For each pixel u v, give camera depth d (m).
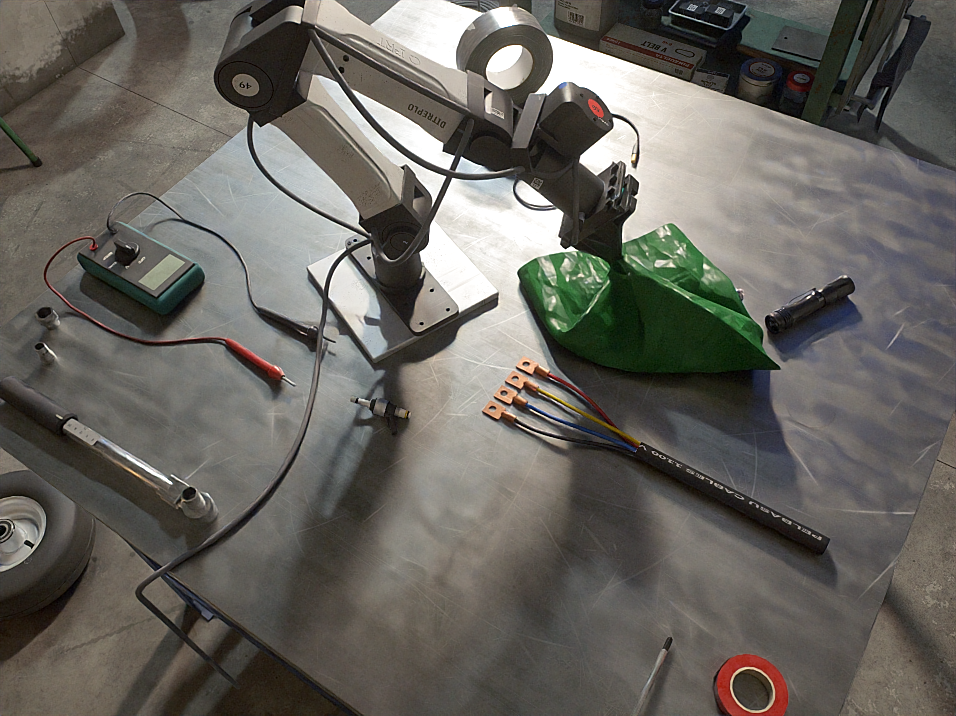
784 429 0.957
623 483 0.925
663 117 1.296
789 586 0.848
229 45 0.798
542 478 0.933
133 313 1.103
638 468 0.935
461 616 0.844
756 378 1.000
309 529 0.908
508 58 1.405
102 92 2.805
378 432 0.977
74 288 1.134
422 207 0.991
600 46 2.480
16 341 1.083
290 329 1.075
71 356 1.064
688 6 2.558
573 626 0.833
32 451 0.982
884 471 0.920
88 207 2.470
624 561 0.871
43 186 2.534
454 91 0.840
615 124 1.291
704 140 1.260
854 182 1.193
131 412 1.009
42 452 0.981
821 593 0.842
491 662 0.816
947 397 0.973
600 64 1.384
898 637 1.635
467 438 0.968
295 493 0.935
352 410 0.997
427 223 0.855
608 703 0.789
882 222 1.144
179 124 2.685
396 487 0.934
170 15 3.068
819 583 0.849
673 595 0.848
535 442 0.961
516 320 1.069
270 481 0.945
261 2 0.811
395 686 0.806
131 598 1.748
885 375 0.995
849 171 1.207
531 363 1.024
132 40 2.982
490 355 1.037
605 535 0.889
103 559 1.802
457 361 1.034
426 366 1.031
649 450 0.926
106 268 1.104
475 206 1.196
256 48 0.772
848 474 0.920
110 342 1.075
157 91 2.795
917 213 1.151
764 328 1.044
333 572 0.877
